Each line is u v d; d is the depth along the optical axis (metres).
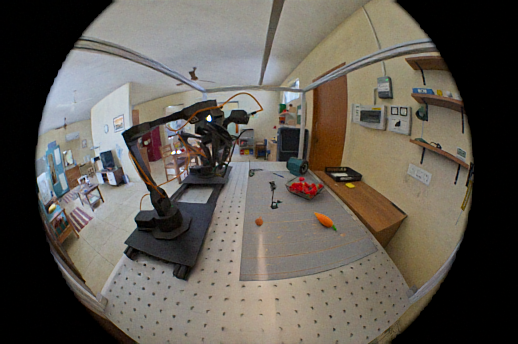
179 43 1.220
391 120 0.588
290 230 0.546
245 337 0.144
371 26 0.325
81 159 2.265
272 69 2.766
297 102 2.796
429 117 0.244
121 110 2.034
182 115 0.360
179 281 0.291
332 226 0.521
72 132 1.482
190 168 1.066
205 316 0.195
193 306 0.218
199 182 0.925
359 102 0.966
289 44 1.531
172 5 0.390
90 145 2.794
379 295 0.153
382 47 0.391
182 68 2.191
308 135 2.259
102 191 1.993
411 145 0.461
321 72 1.545
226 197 0.825
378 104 0.724
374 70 0.623
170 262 0.355
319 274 0.325
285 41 1.452
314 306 0.218
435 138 0.228
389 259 0.264
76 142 1.842
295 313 0.215
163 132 4.745
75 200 1.191
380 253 0.314
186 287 0.277
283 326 0.174
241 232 0.547
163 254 0.342
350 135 1.209
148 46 0.959
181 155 2.464
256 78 3.526
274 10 0.204
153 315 0.136
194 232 0.473
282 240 0.494
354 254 0.360
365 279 0.242
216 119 0.369
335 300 0.216
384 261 0.270
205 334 0.136
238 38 1.400
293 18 0.849
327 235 0.490
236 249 0.457
